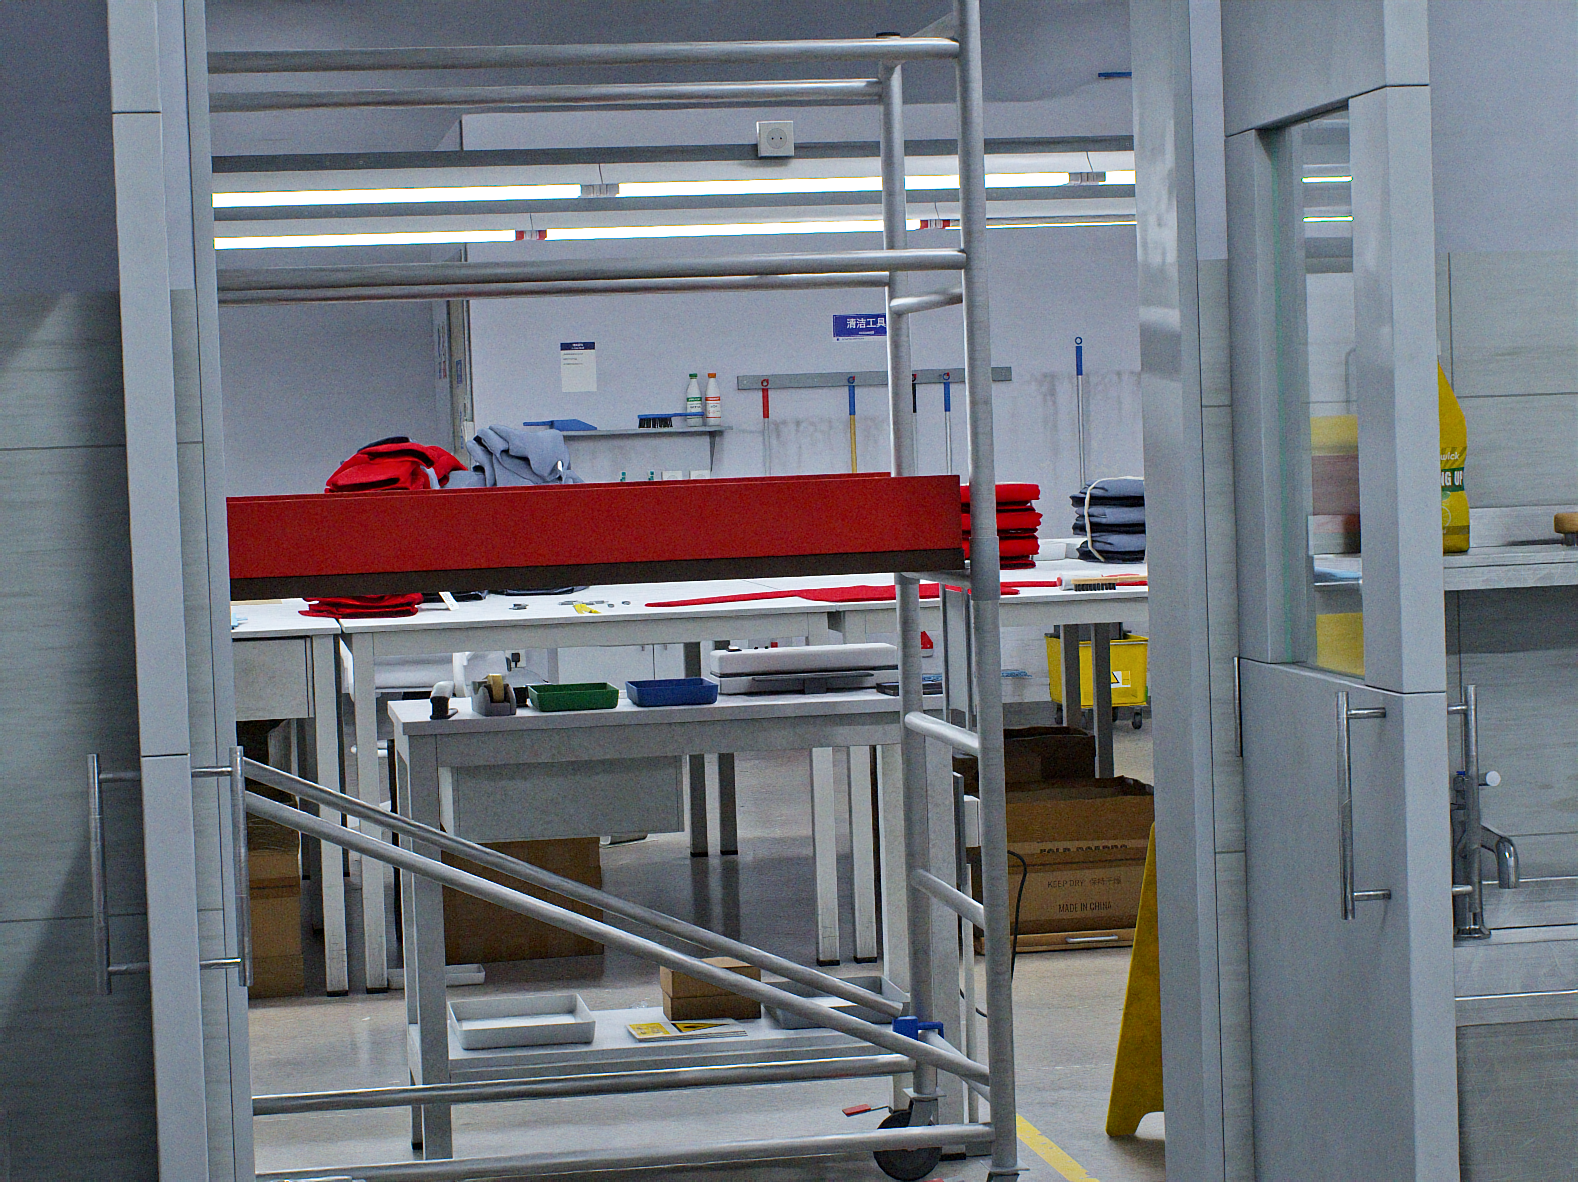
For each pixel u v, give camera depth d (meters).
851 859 8.810
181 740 2.871
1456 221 3.580
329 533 5.447
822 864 8.758
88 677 3.374
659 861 11.009
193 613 3.388
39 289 3.356
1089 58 17.873
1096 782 9.443
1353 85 3.102
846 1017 5.623
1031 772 9.841
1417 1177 3.058
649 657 14.665
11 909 3.372
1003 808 5.599
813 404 15.184
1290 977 3.417
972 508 5.577
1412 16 3.014
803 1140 5.571
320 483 17.337
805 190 8.822
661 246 15.050
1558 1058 3.214
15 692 3.364
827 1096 7.080
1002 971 5.603
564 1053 6.334
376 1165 5.471
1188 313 3.535
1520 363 3.593
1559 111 3.593
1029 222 10.765
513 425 14.979
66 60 3.352
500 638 8.606
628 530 5.522
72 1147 3.390
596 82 17.475
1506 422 3.593
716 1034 6.421
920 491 5.595
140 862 3.389
